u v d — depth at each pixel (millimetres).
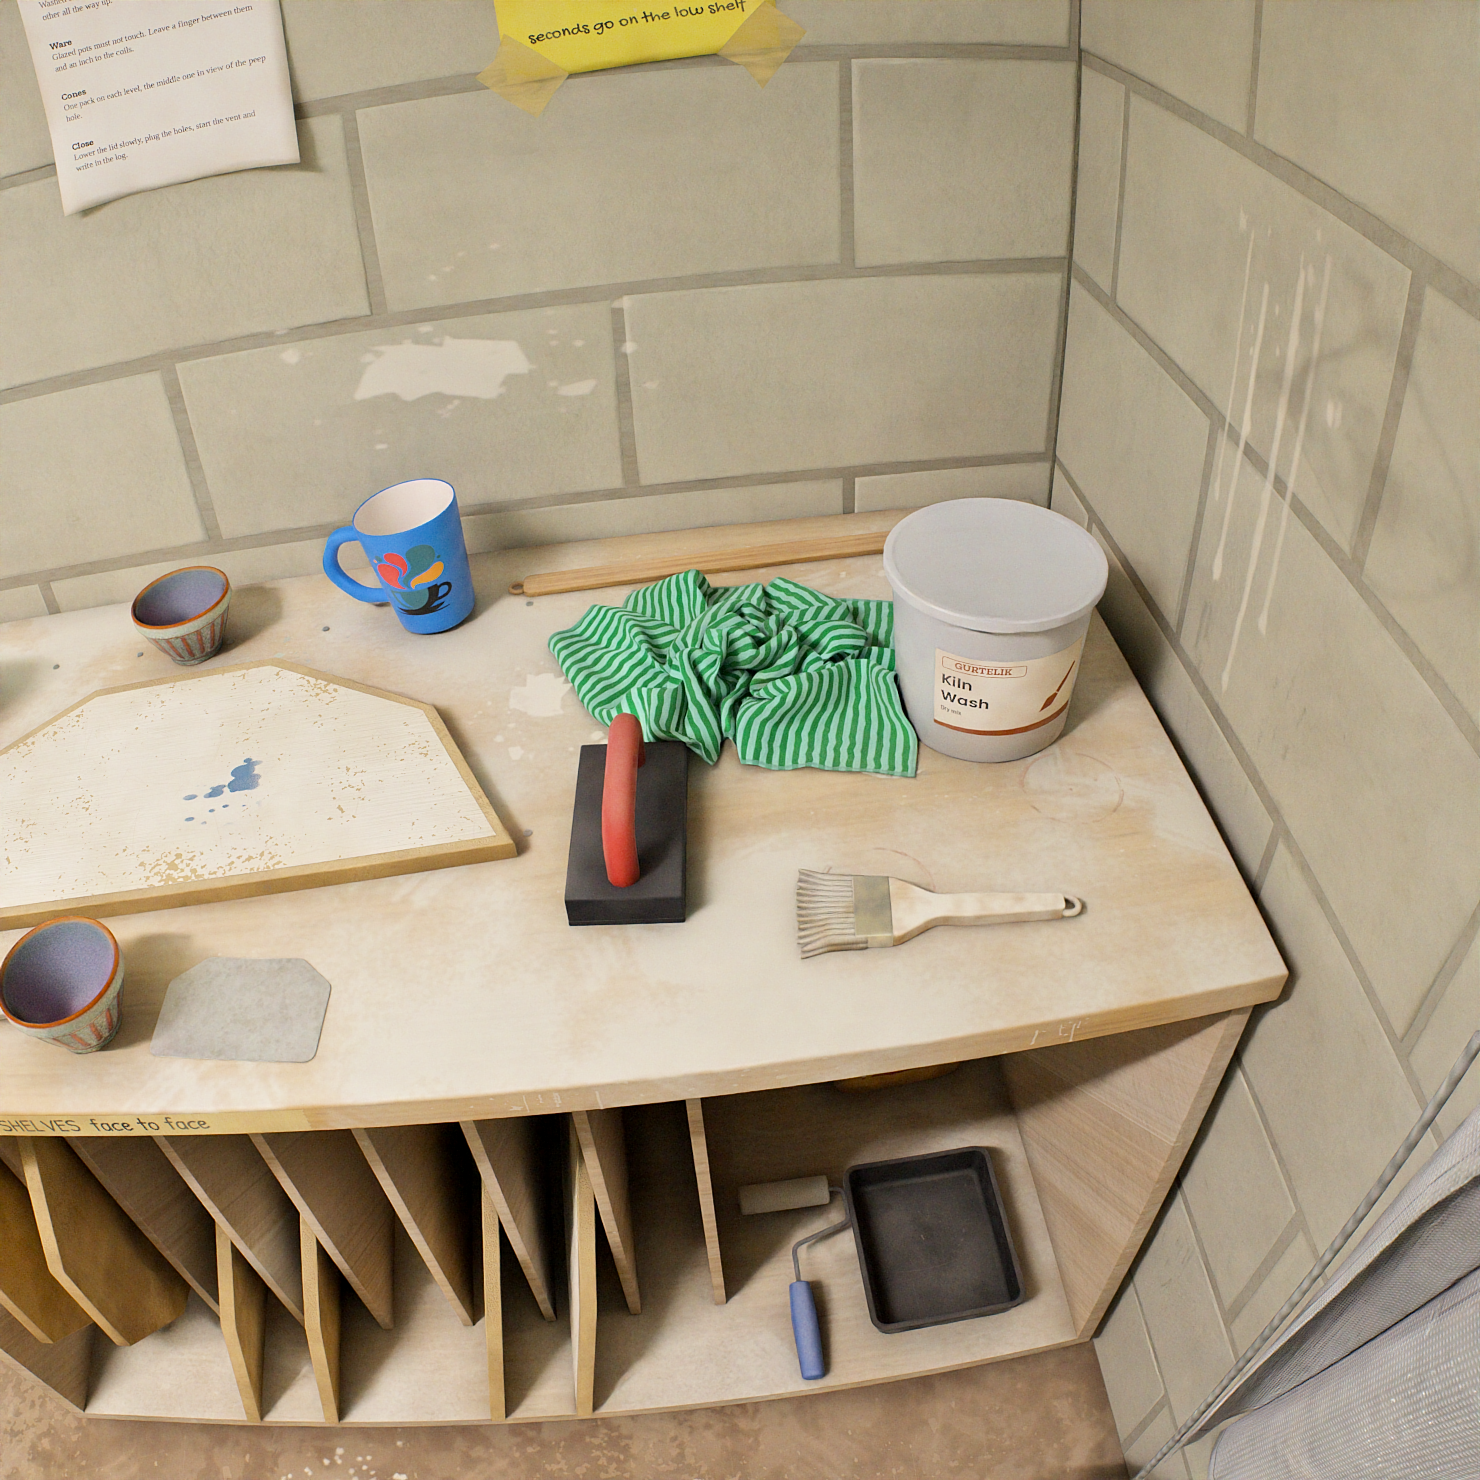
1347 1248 700
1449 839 587
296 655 1056
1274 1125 818
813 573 1111
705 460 1138
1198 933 782
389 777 908
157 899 826
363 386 1044
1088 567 864
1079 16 895
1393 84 516
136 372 1001
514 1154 1158
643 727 935
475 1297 1272
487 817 873
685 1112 1456
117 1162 1024
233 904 837
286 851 853
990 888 824
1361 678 669
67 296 940
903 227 1012
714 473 1148
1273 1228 819
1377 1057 671
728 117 935
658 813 855
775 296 1043
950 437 1152
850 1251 1304
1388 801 650
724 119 936
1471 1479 371
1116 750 919
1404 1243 458
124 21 795
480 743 957
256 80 850
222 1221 1055
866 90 929
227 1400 1156
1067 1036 753
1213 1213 934
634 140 939
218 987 779
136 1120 708
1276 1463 490
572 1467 1192
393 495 1054
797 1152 1407
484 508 1144
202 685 1004
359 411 1062
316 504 1114
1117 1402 1181
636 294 1028
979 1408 1225
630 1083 725
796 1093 1470
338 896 841
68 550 1101
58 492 1060
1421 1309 410
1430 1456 381
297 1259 1230
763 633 1001
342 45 849
